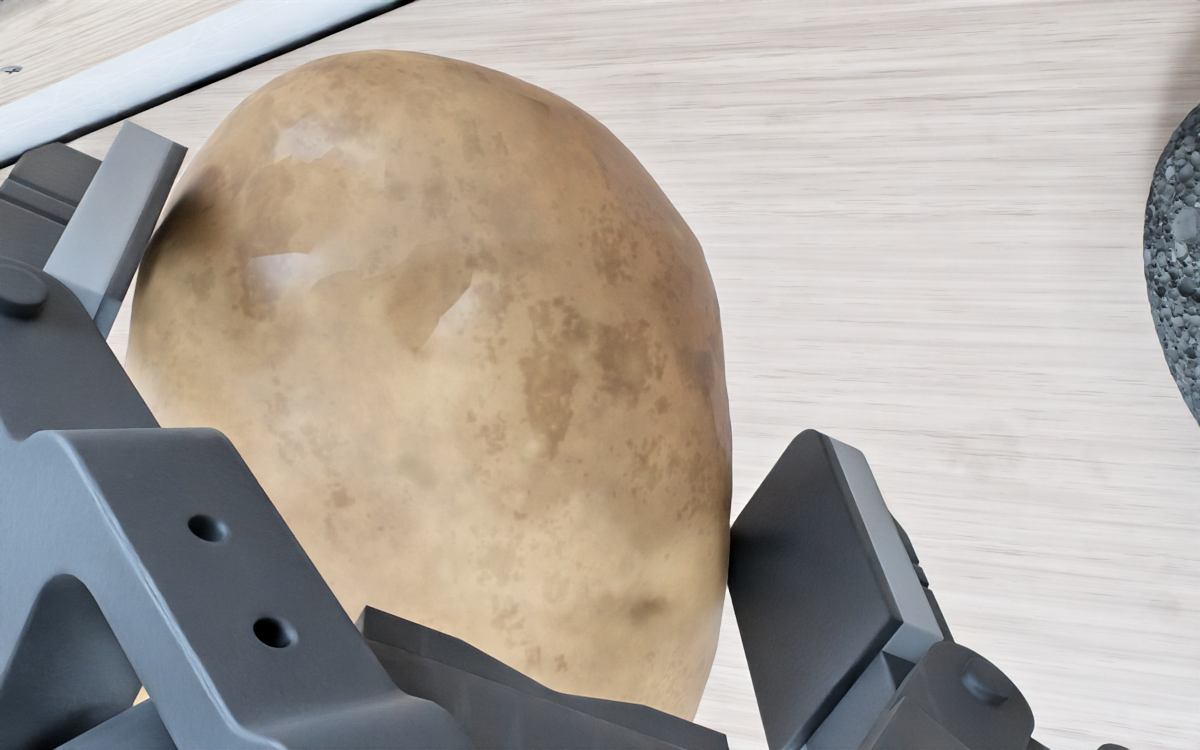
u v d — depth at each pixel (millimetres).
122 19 349
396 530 141
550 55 382
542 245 144
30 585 92
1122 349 324
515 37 386
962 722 129
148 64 416
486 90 151
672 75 367
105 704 104
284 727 78
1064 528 334
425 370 141
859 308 351
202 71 436
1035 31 326
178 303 143
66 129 465
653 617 156
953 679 135
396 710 82
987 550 342
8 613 94
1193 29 311
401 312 140
